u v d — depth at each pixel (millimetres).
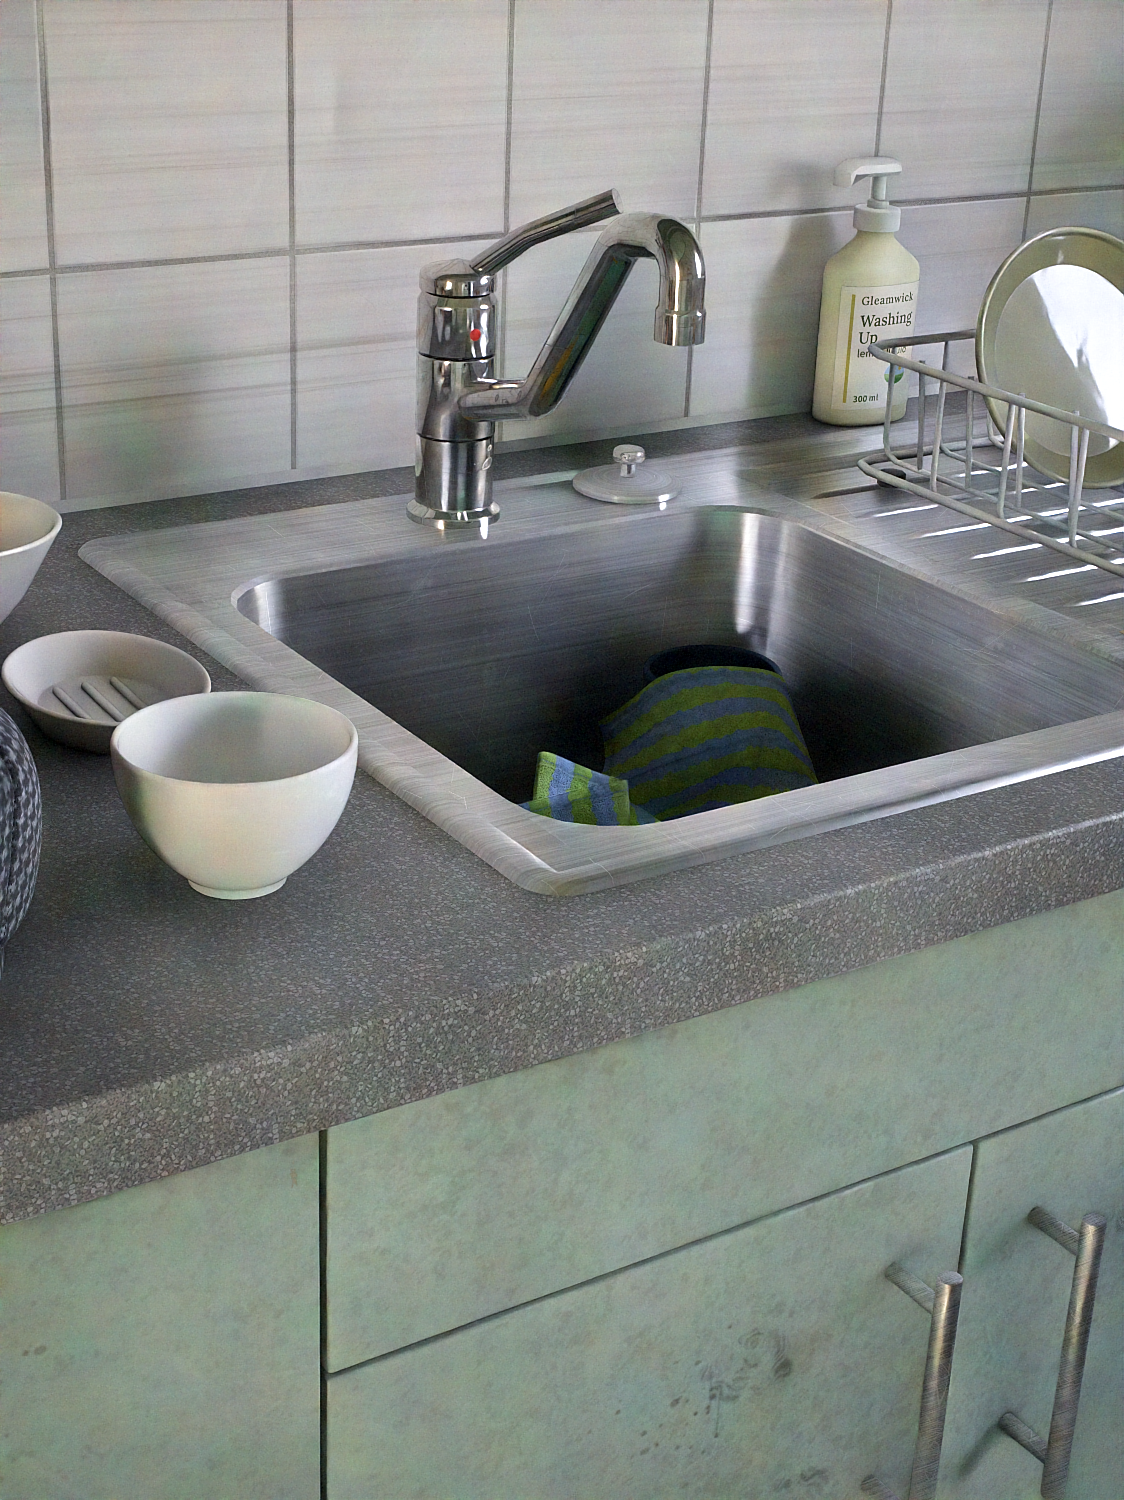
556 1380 984
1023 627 1221
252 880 871
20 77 1234
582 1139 941
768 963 907
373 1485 945
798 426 1578
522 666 1348
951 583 1270
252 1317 876
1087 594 1282
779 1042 987
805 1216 1038
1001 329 1407
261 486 1396
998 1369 1166
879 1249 1076
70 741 1008
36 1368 828
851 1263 1068
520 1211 936
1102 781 1028
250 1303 873
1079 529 1341
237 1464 899
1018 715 1232
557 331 1197
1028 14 1608
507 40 1389
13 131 1242
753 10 1479
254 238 1343
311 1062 796
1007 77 1618
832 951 925
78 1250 819
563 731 1378
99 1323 836
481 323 1286
